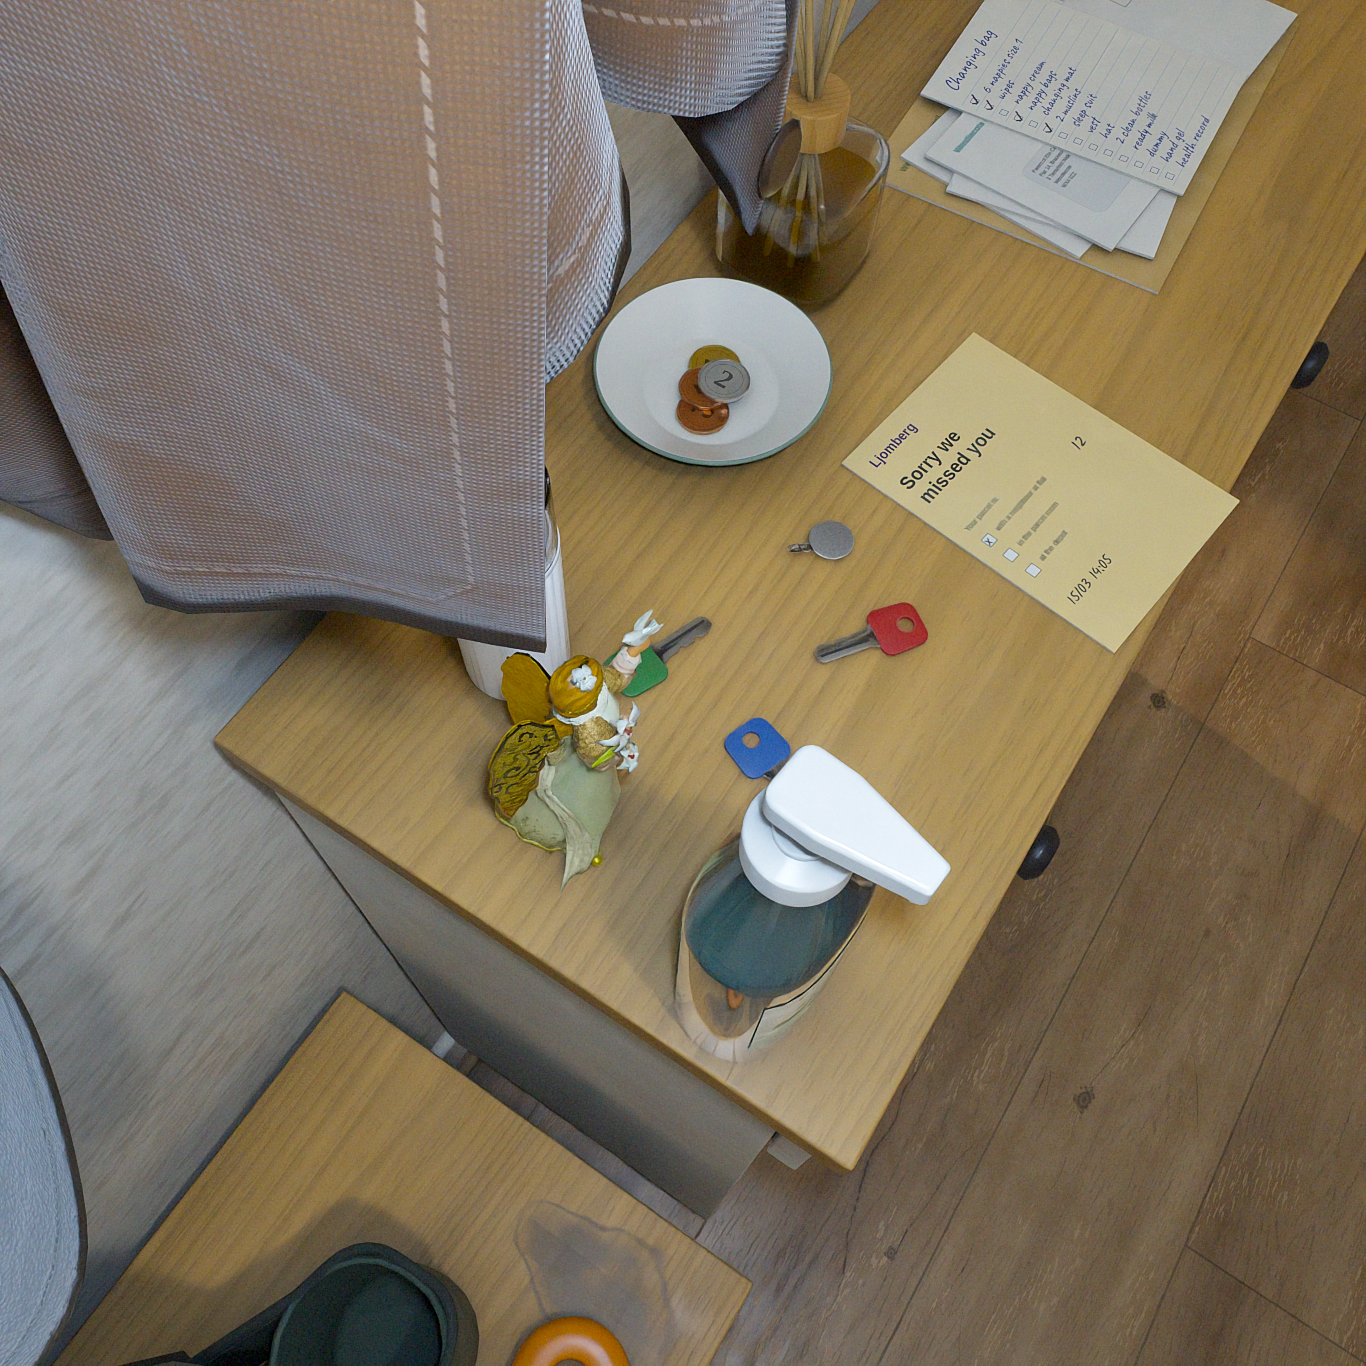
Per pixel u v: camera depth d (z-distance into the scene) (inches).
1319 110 26.99
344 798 19.52
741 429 22.50
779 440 21.75
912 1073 48.56
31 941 20.02
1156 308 24.44
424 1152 29.83
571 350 7.94
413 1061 30.74
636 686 20.42
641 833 19.40
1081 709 20.56
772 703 20.45
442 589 10.04
